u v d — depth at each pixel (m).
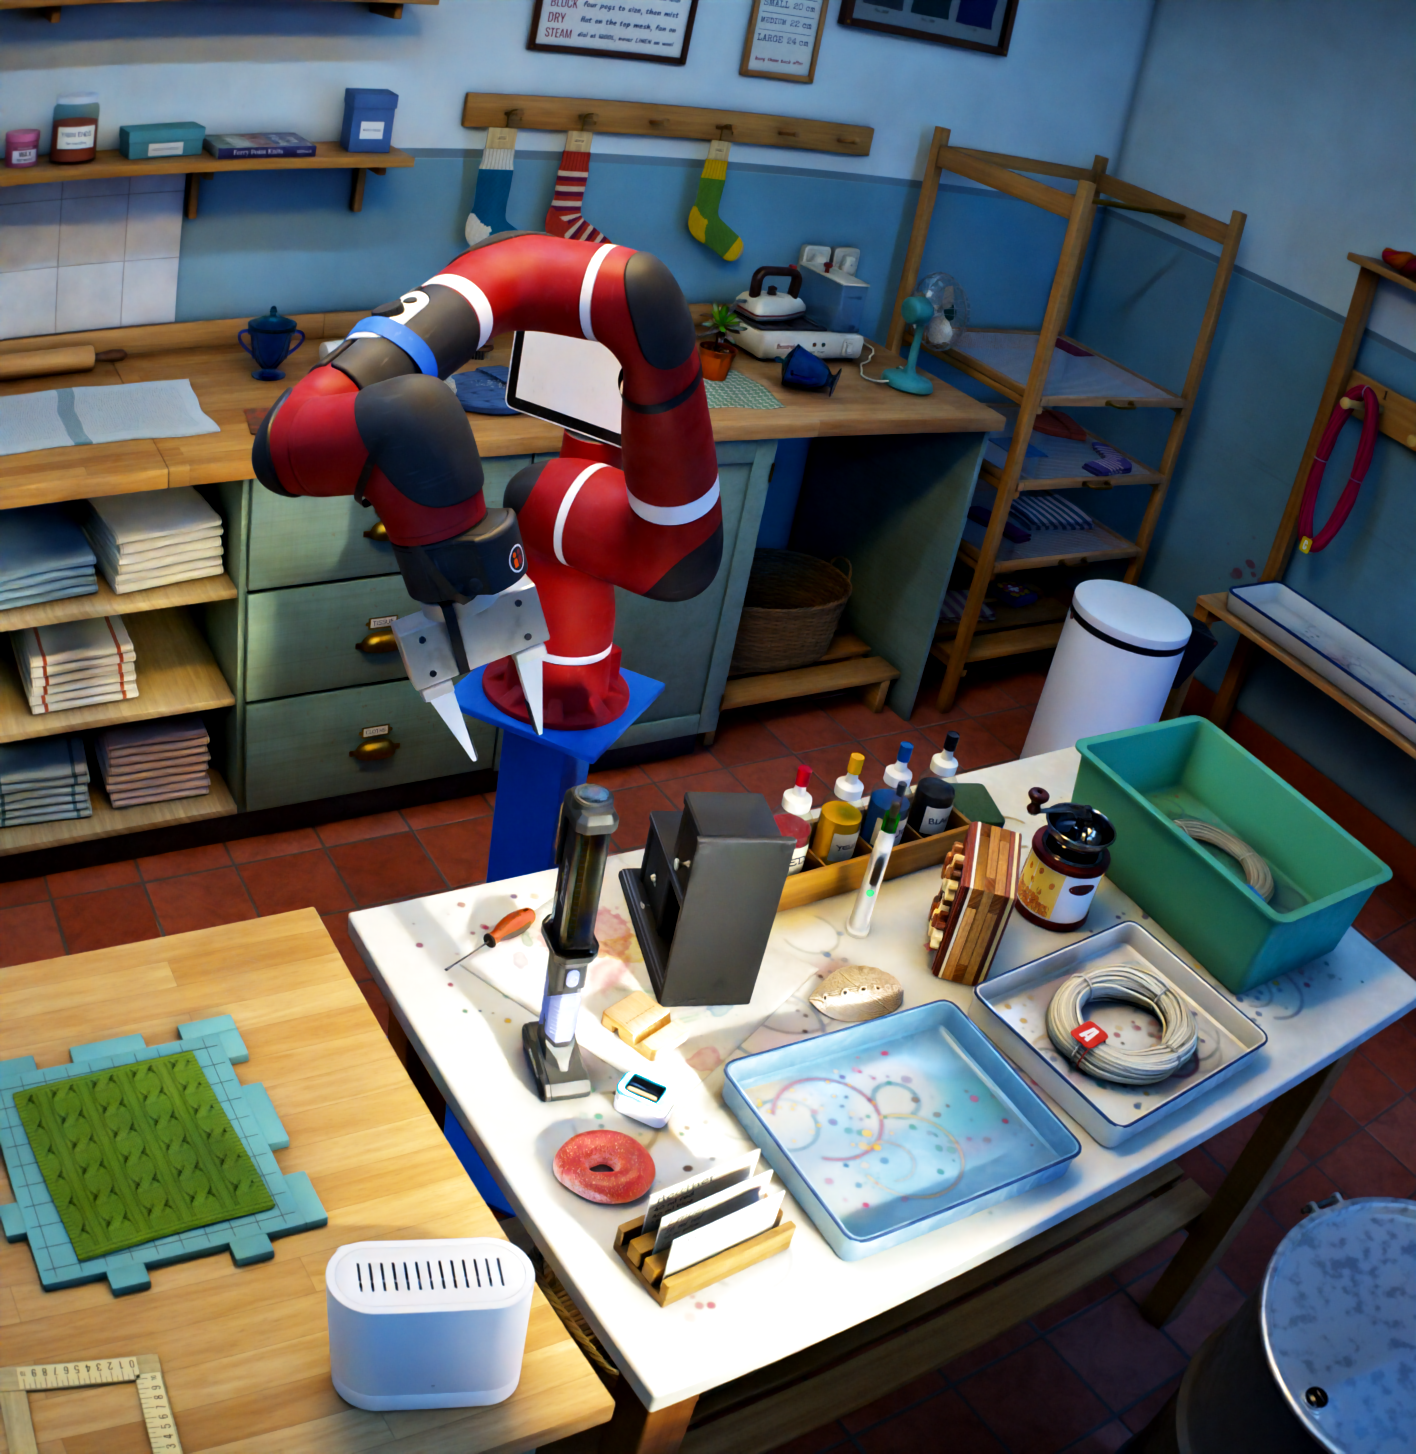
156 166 2.432
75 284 2.641
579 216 3.157
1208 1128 1.524
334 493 1.129
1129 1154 1.469
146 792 2.752
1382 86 3.182
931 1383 2.069
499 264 1.379
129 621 2.865
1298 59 3.388
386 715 2.894
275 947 1.488
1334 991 1.780
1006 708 4.031
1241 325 3.788
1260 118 3.555
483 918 1.631
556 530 1.732
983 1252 1.329
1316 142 3.416
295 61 2.645
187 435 2.455
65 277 2.620
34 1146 1.158
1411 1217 1.551
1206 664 4.123
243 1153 1.220
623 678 2.071
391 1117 1.320
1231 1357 1.431
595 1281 1.222
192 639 2.852
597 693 1.983
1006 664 4.269
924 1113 1.477
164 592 2.522
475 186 3.045
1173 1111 1.534
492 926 1.622
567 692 1.952
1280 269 3.628
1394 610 3.519
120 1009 1.355
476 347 1.349
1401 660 3.523
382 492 1.092
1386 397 3.390
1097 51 3.754
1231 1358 1.430
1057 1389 2.081
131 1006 1.363
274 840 2.947
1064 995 1.620
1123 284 4.132
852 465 3.873
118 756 2.673
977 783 2.015
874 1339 1.838
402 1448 1.007
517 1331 1.011
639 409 1.471
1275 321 3.683
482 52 2.860
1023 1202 1.389
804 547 4.113
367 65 2.737
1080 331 4.321
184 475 2.349
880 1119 1.459
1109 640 3.222
